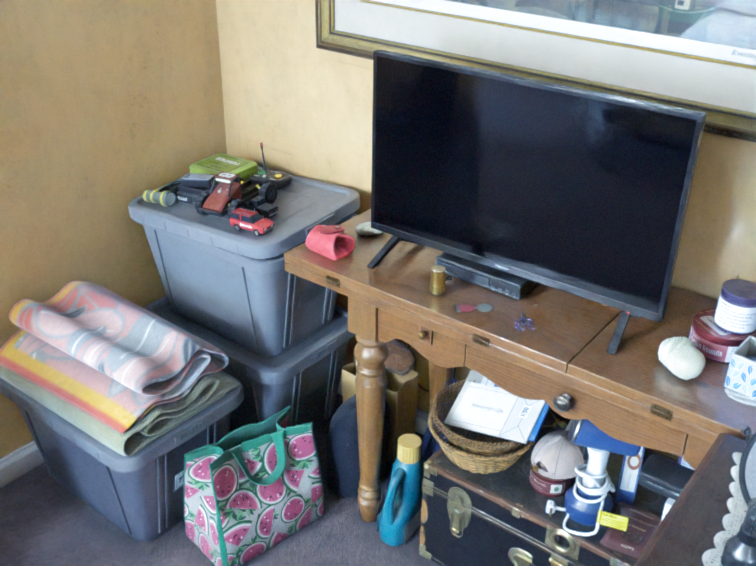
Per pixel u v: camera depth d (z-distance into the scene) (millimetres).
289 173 2655
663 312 1726
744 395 1593
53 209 2337
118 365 2054
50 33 2171
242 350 2464
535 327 1812
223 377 2302
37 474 2515
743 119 1743
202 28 2558
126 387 2083
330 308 2538
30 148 2225
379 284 1963
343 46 2288
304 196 2438
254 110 2645
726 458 1446
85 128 2340
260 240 2204
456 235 1955
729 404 1588
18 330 2297
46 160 2274
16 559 2231
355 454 2343
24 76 2150
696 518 1321
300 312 2423
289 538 2314
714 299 1956
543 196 1781
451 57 2107
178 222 2326
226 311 2427
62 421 2154
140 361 2062
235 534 2165
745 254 1872
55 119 2257
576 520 1945
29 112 2191
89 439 2094
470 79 1777
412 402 2557
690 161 1570
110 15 2294
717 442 1491
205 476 2193
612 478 2083
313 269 2051
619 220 1701
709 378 1660
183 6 2478
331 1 2270
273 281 2258
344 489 2418
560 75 1953
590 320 1842
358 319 2044
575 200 1741
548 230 1806
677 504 1353
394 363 2467
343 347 2629
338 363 2647
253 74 2588
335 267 2032
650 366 1692
